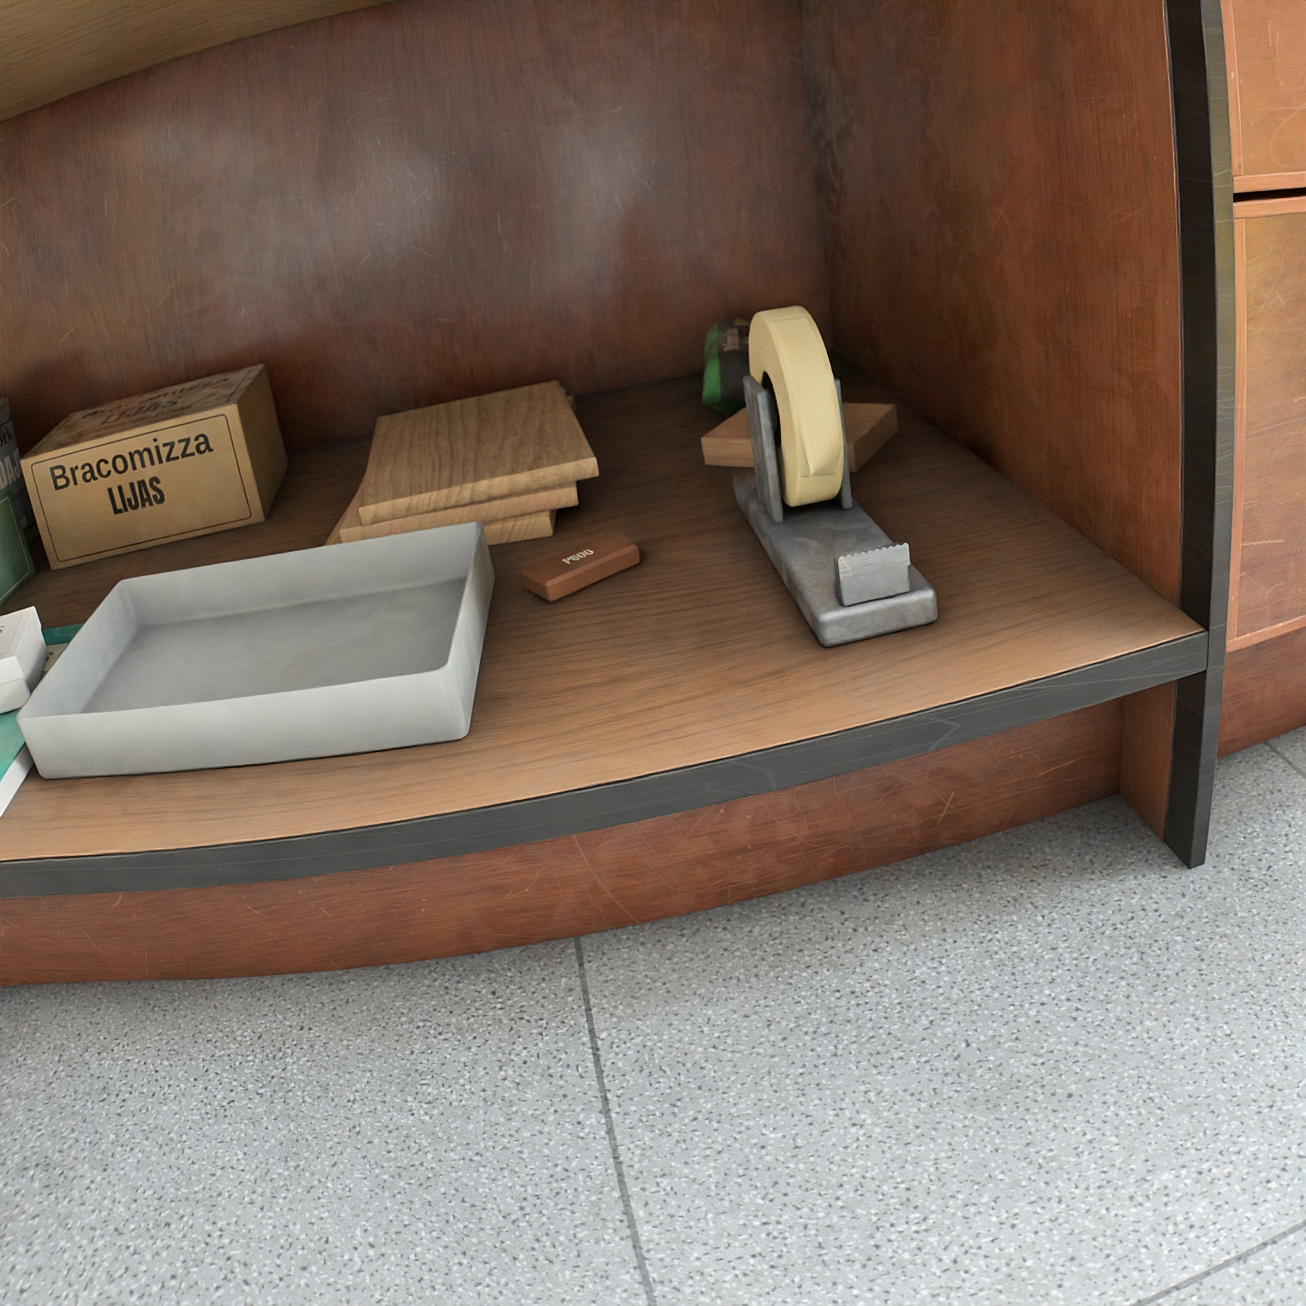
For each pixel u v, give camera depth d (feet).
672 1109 1.280
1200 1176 1.059
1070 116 1.602
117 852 1.133
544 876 1.586
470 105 2.777
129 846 1.147
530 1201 1.107
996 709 1.419
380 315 2.870
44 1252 0.930
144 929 1.413
